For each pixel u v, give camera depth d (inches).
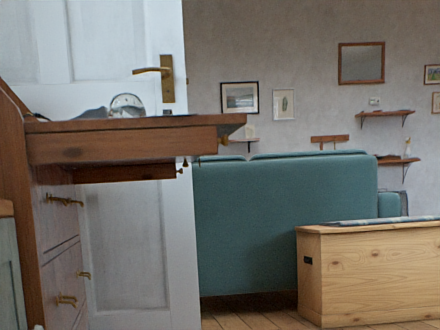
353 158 118.86
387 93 244.65
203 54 233.35
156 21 73.56
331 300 105.68
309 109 242.15
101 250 77.89
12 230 33.41
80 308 62.19
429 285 107.33
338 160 118.46
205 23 231.29
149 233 78.41
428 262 106.48
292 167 117.39
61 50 72.54
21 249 36.34
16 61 72.12
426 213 256.26
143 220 77.96
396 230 104.66
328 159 118.37
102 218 77.11
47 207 42.82
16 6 71.05
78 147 36.42
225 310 130.29
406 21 240.12
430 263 106.56
